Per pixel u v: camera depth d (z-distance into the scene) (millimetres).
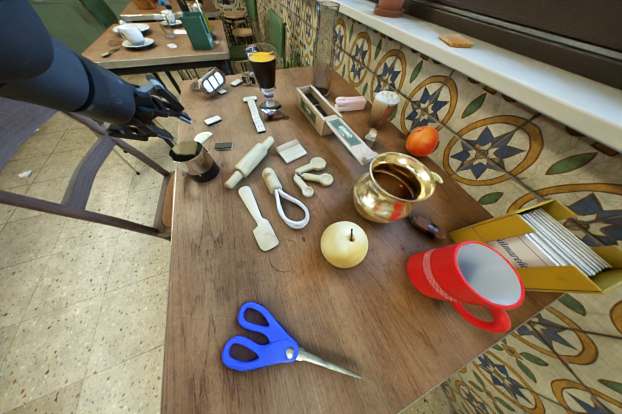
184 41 794
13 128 347
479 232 245
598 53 252
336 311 227
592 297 258
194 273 247
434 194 343
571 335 293
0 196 293
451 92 350
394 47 438
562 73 265
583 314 272
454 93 345
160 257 951
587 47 258
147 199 1156
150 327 780
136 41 699
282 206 315
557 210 216
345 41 609
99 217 421
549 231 209
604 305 250
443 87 361
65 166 1293
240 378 189
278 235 284
